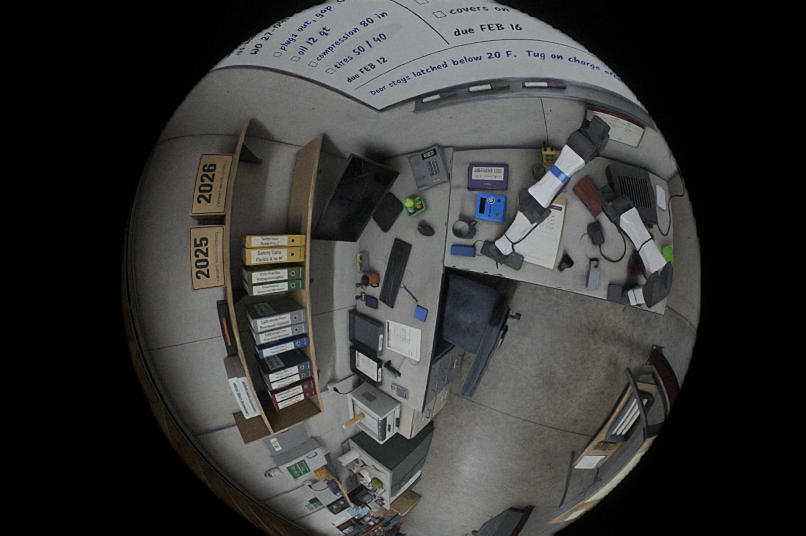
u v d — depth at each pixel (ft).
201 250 1.660
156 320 1.395
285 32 0.390
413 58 1.081
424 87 1.541
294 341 3.062
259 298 3.200
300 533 2.540
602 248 1.971
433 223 3.550
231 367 2.400
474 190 3.018
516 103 1.546
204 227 1.632
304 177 2.889
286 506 3.239
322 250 4.174
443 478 7.182
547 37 0.348
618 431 2.297
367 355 4.866
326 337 4.638
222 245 1.905
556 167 1.269
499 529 3.461
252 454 2.839
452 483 6.873
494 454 5.564
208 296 2.352
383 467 4.781
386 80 1.436
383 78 1.400
